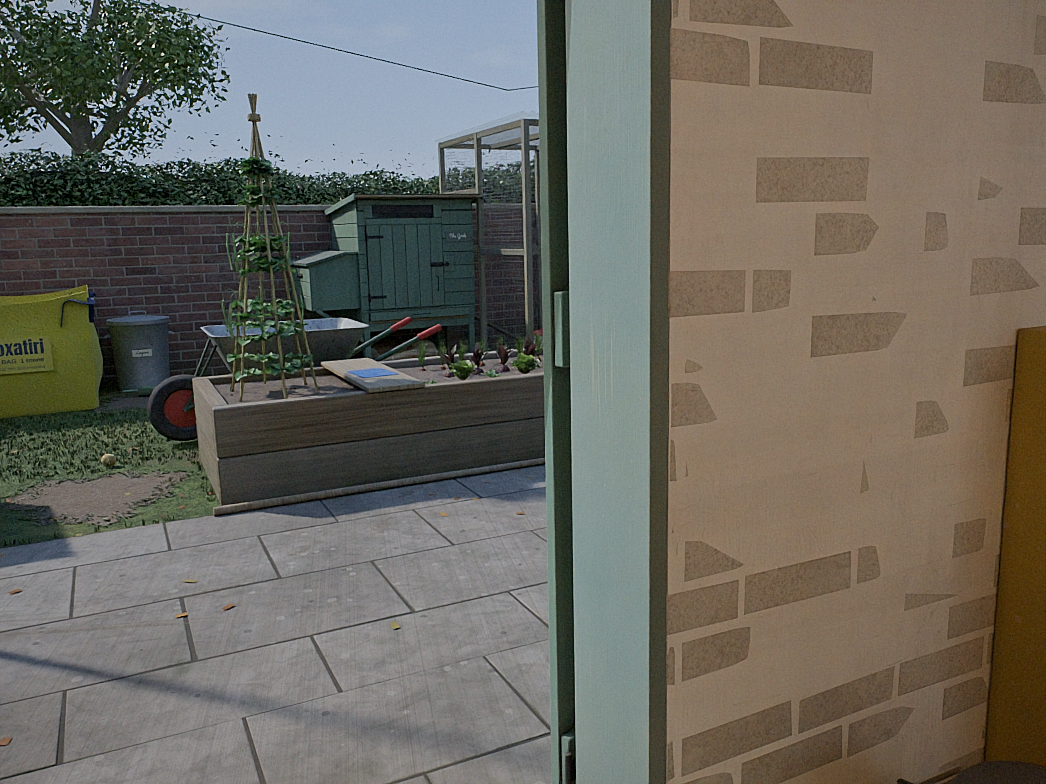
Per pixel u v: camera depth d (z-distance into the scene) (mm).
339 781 1755
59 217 6266
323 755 1844
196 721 1984
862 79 1216
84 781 1772
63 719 2007
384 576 2803
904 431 1363
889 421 1344
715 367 1175
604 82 1158
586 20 1183
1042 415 1421
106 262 6443
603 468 1262
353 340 4764
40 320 5455
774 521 1267
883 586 1396
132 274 6533
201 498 3681
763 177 1163
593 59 1177
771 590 1283
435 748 1859
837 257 1245
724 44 1104
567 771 1466
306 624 2466
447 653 2277
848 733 1410
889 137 1255
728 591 1246
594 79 1180
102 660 2282
